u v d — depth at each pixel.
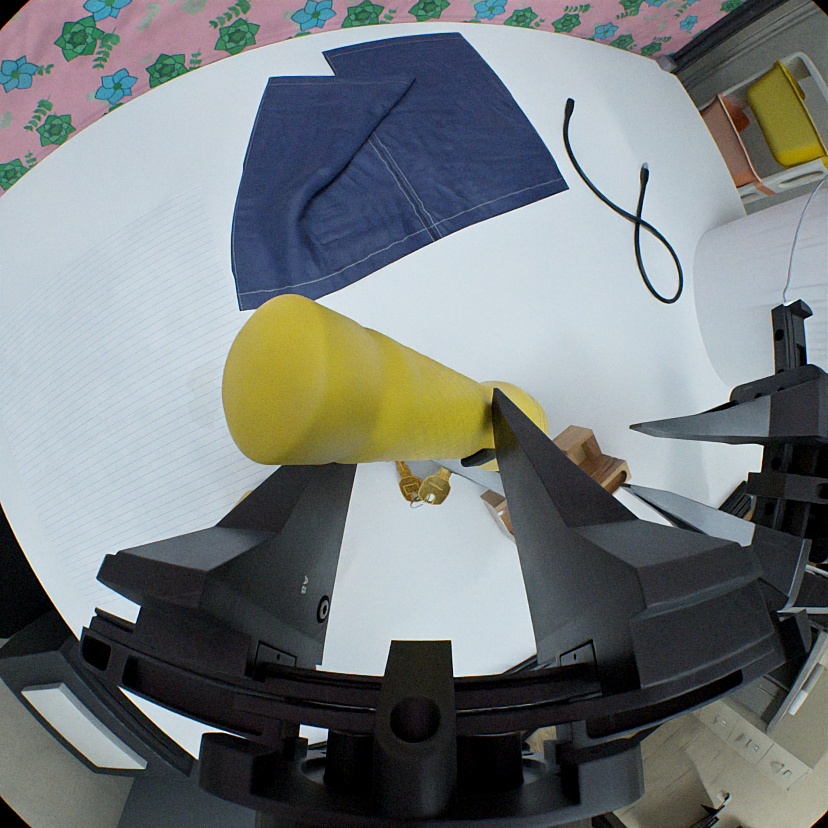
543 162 0.299
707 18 0.185
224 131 0.228
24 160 0.146
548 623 0.071
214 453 0.259
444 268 0.289
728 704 1.071
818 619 0.166
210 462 0.259
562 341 0.322
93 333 0.220
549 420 0.326
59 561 0.220
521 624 0.346
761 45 0.388
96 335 0.222
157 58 0.161
